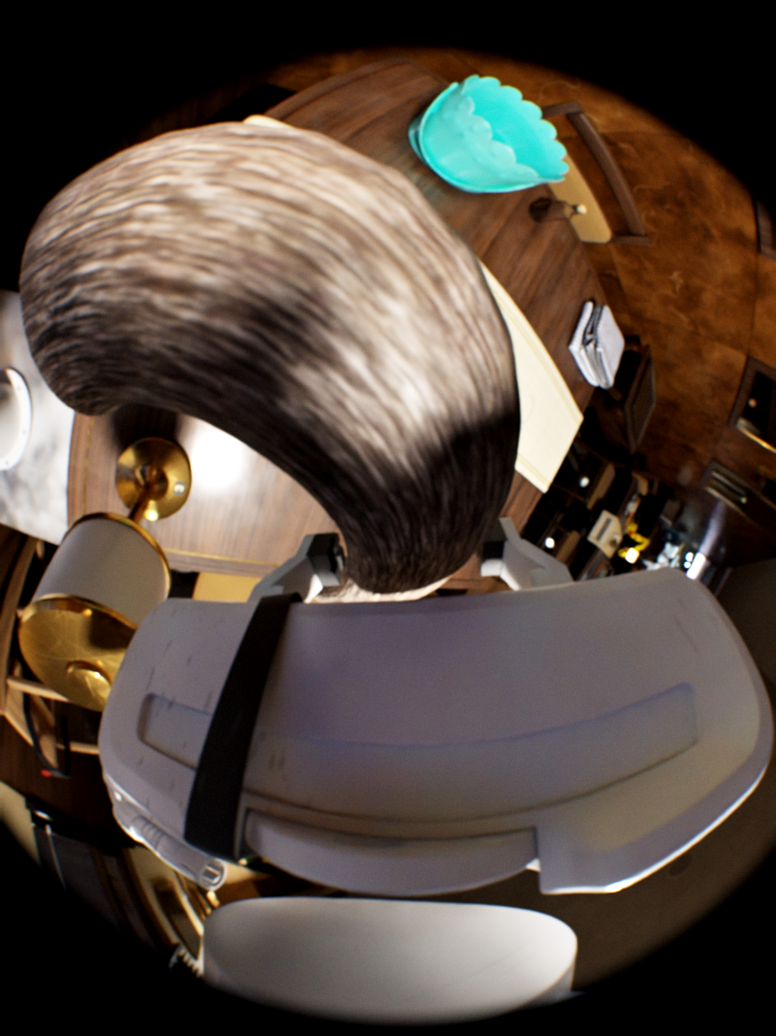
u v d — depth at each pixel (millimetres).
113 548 88
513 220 236
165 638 67
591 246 531
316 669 58
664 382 990
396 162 130
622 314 791
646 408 1024
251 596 90
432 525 68
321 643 64
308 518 366
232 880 1934
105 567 78
